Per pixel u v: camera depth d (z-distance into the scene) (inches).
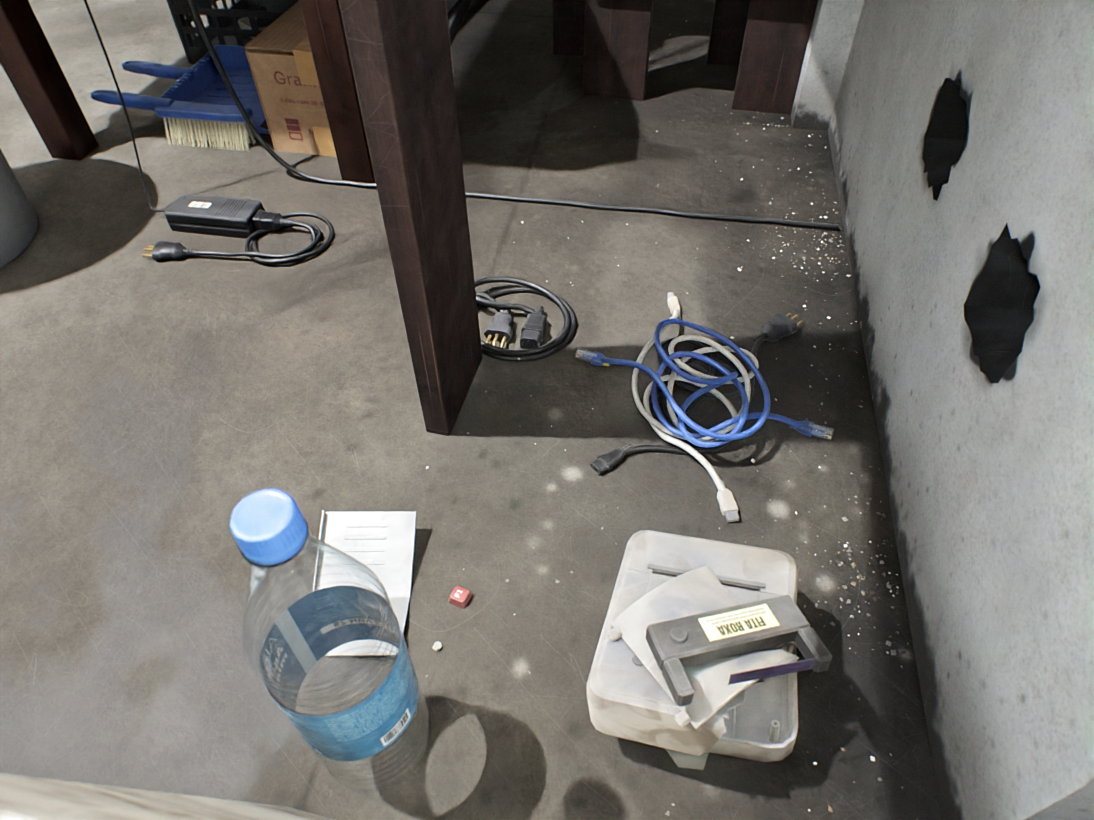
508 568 27.84
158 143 50.18
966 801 20.69
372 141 22.39
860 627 26.11
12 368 35.45
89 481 30.82
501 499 29.99
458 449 31.78
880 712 24.11
